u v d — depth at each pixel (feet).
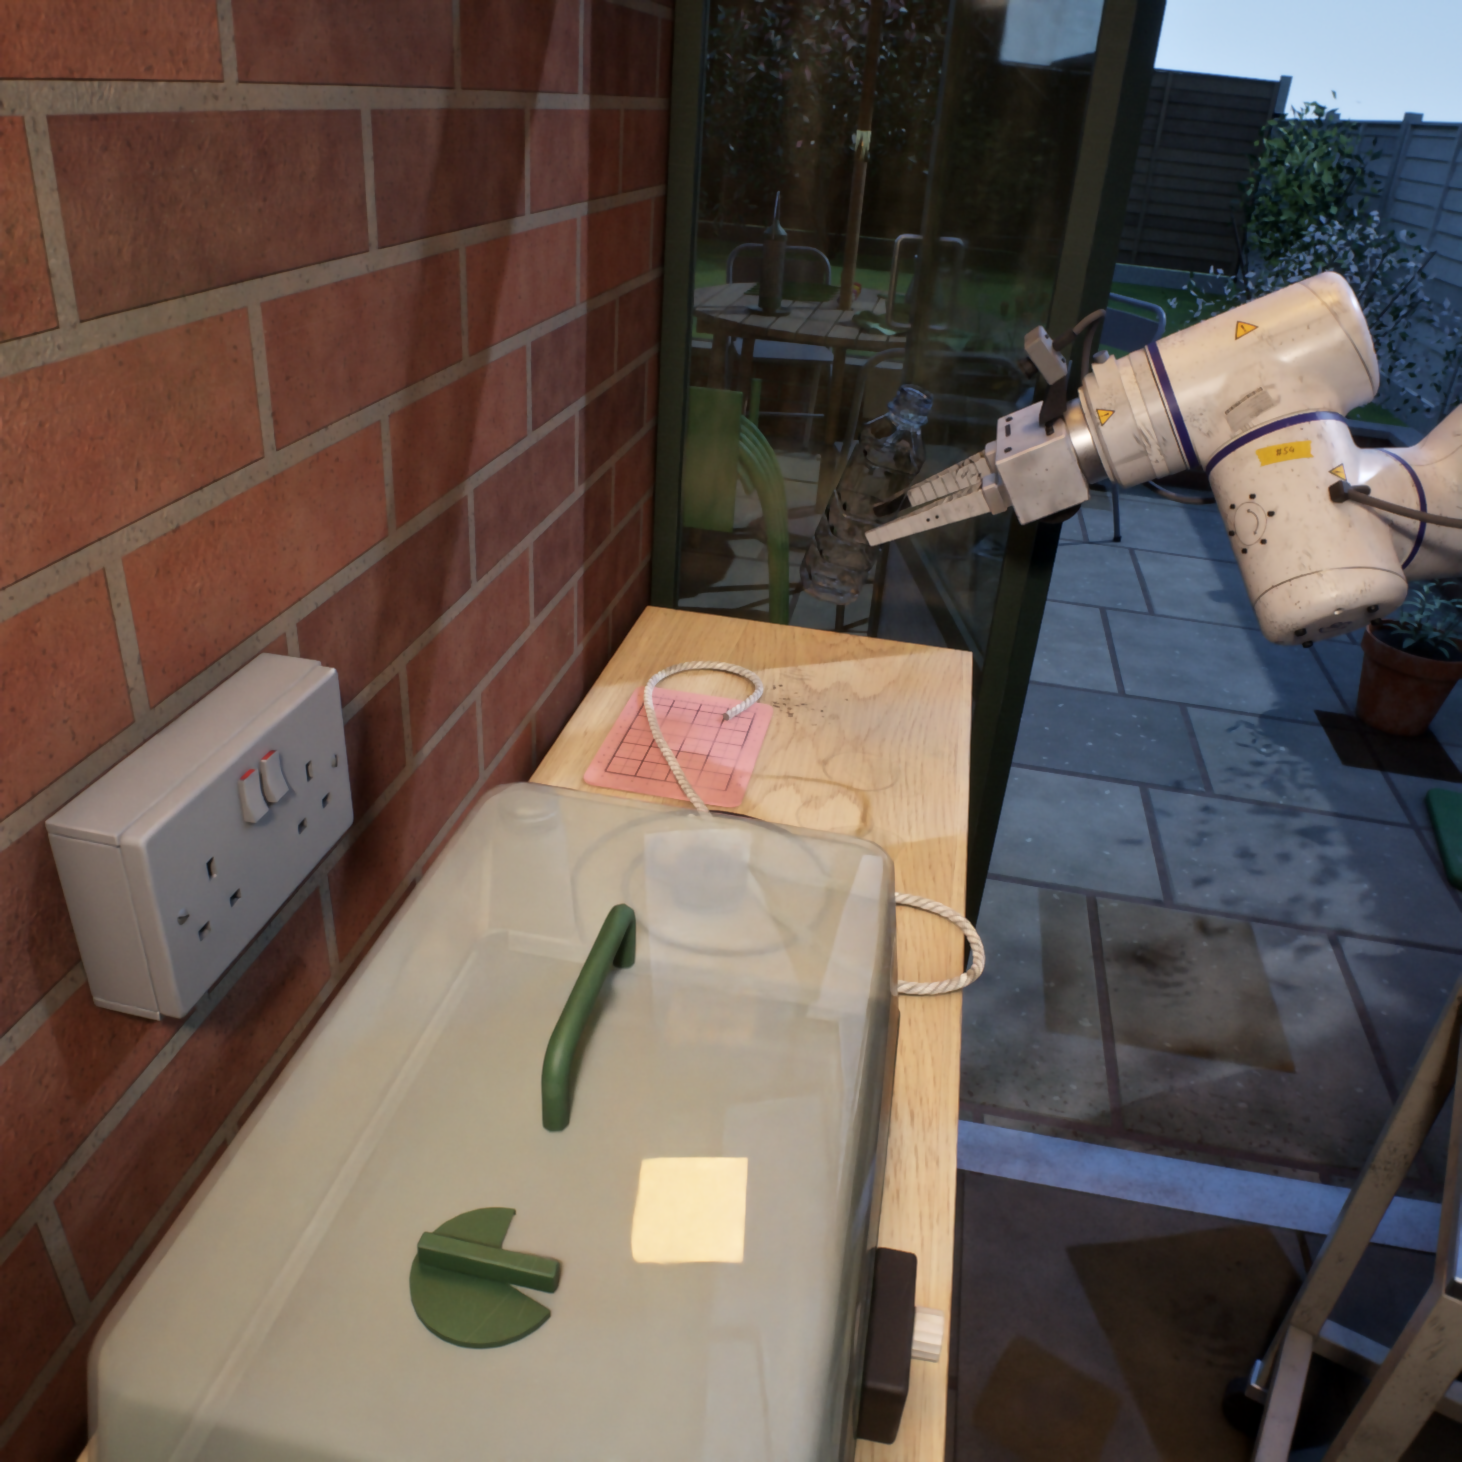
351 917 2.192
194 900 1.436
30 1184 1.382
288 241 1.631
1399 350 21.204
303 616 1.847
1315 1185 5.249
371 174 1.828
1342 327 2.546
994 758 4.602
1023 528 3.903
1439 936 7.005
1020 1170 5.228
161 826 1.346
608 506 3.547
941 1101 2.196
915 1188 2.013
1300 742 9.151
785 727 3.447
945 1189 2.015
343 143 1.729
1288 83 31.841
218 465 1.557
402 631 2.227
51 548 1.270
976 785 4.398
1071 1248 4.877
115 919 1.375
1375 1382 2.367
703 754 3.255
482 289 2.342
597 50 2.781
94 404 1.300
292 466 1.743
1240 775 8.612
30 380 1.197
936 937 2.631
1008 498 2.909
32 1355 1.422
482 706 2.728
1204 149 33.148
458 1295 1.123
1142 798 8.231
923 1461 1.593
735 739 3.342
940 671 3.860
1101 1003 6.292
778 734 3.406
